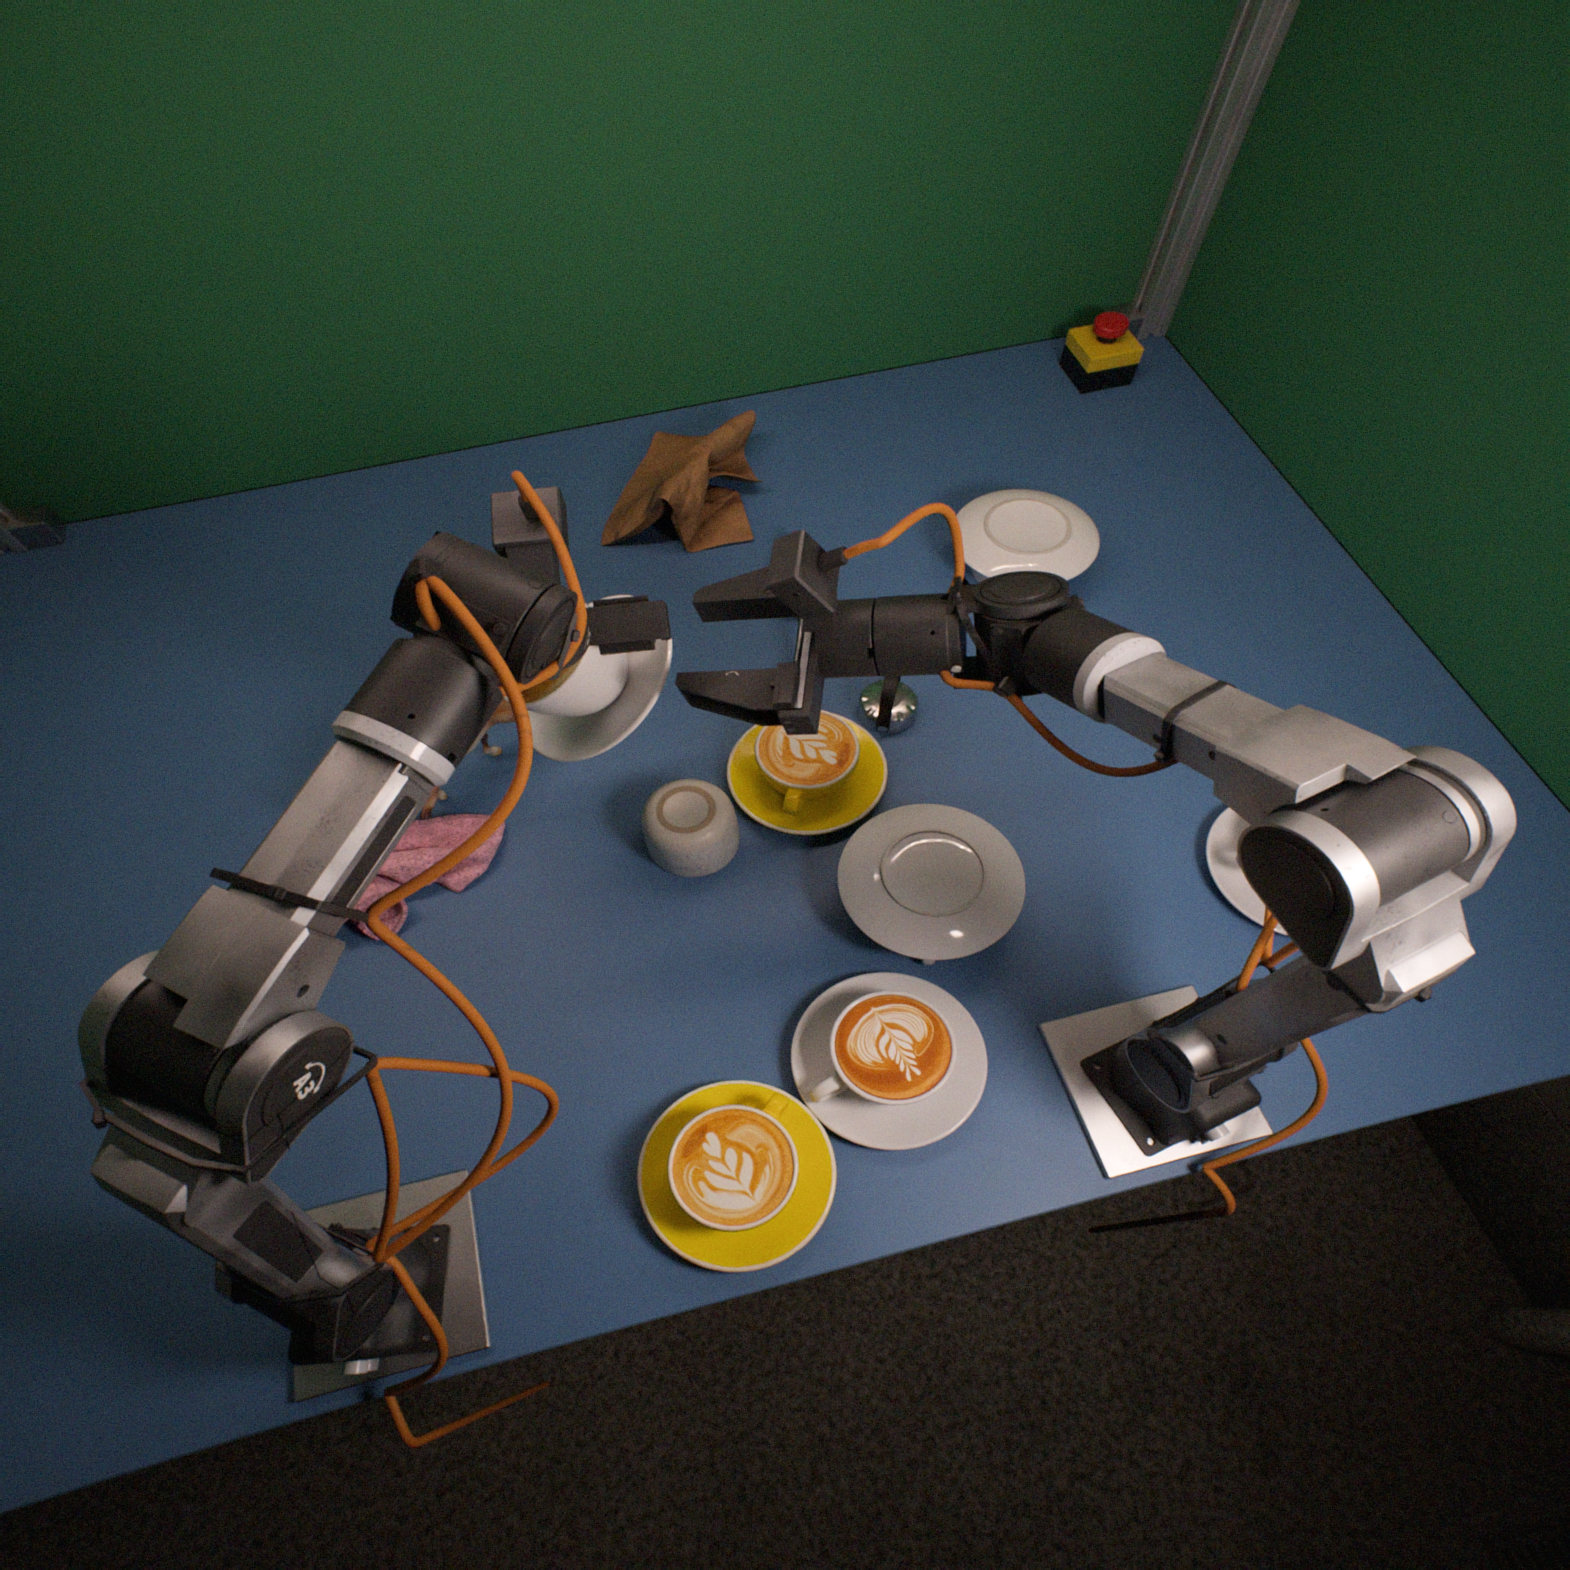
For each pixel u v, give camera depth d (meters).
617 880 0.896
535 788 0.950
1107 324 1.163
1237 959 0.835
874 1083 0.733
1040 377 1.237
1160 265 1.178
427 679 0.442
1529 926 0.841
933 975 0.838
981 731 0.964
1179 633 1.018
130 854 0.930
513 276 1.028
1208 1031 0.609
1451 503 0.924
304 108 0.855
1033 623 0.585
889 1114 0.772
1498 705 0.936
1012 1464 1.242
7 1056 0.833
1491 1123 1.283
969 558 1.008
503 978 0.852
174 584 1.109
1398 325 0.929
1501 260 0.821
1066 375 1.237
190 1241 0.453
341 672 1.034
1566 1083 1.150
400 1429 0.671
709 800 0.859
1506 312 0.828
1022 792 0.927
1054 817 0.912
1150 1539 1.201
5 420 1.039
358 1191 0.766
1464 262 0.852
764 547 1.102
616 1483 1.248
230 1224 0.457
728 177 0.991
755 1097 0.775
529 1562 1.212
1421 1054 0.789
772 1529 1.218
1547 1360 1.283
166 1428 0.692
